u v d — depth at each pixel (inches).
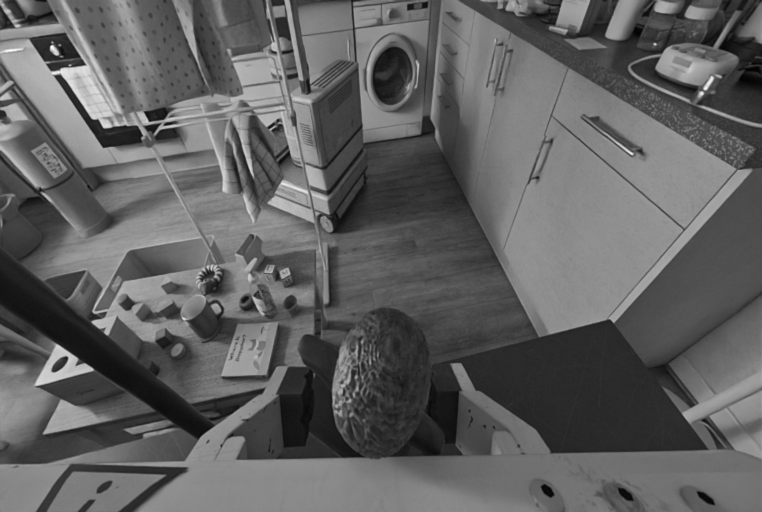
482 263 62.20
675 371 45.34
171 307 37.29
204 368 33.10
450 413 3.69
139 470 2.23
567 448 13.17
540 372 15.34
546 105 40.03
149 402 8.95
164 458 13.91
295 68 57.44
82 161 84.75
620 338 16.22
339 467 2.25
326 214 66.01
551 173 40.49
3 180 81.88
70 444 44.85
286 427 3.70
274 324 35.28
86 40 25.57
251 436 3.22
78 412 30.88
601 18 38.54
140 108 29.35
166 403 9.44
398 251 65.88
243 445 2.83
